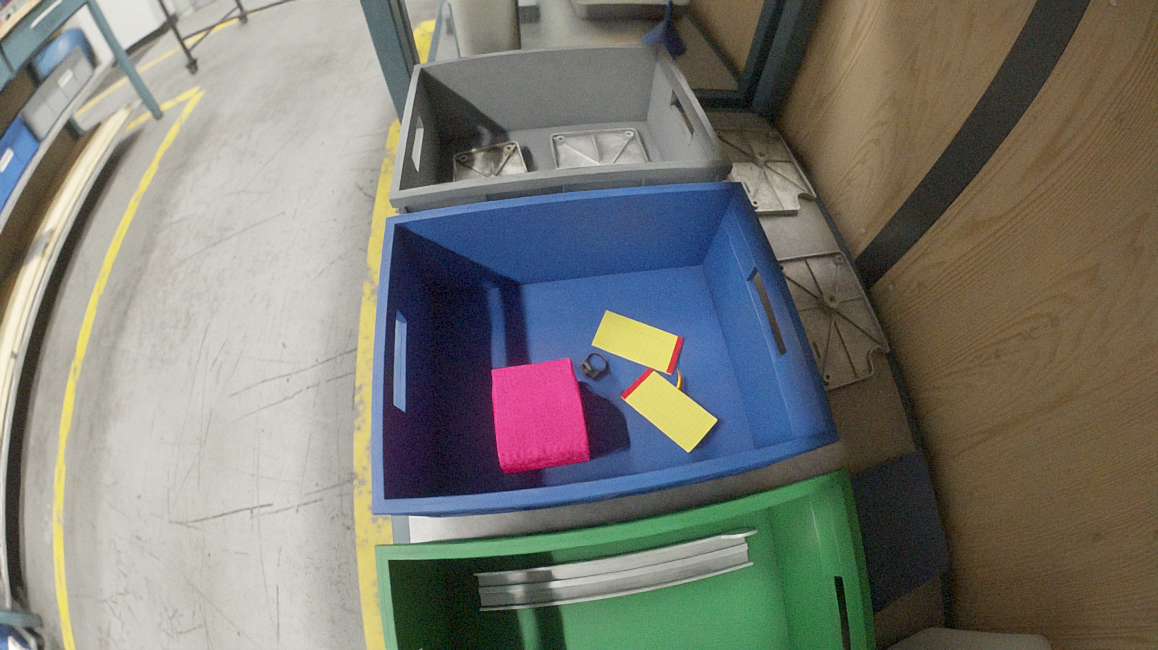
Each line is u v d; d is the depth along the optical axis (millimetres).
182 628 456
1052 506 240
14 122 462
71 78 694
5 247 680
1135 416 139
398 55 570
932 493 400
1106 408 183
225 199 927
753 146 724
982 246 366
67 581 419
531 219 458
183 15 2008
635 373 519
